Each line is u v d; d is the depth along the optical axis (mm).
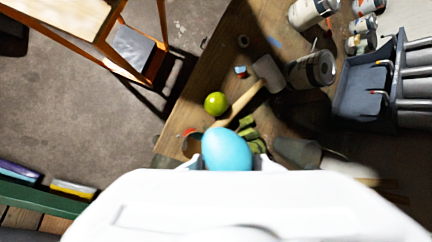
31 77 744
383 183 335
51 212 521
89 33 256
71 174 879
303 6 363
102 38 285
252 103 385
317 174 94
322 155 550
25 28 695
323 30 499
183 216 69
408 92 337
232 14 341
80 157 899
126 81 986
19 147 741
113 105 964
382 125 359
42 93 779
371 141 431
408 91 335
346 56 582
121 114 990
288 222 62
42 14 218
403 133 361
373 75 491
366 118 461
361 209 61
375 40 484
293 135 465
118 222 64
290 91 443
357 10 580
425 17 395
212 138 134
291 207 69
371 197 64
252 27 367
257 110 394
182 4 1095
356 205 64
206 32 1198
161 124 1111
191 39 1151
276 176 96
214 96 284
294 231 58
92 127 919
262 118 404
